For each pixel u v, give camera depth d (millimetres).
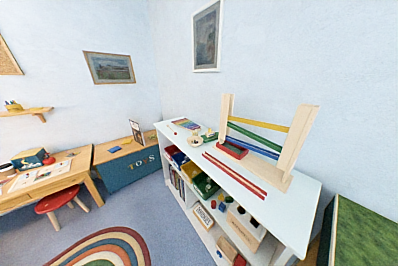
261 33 521
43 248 891
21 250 880
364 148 380
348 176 425
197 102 1030
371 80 339
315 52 409
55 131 1156
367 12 317
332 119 419
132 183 1436
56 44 997
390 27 298
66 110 1158
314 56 414
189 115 1195
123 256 850
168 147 1188
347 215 372
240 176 491
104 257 845
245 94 656
